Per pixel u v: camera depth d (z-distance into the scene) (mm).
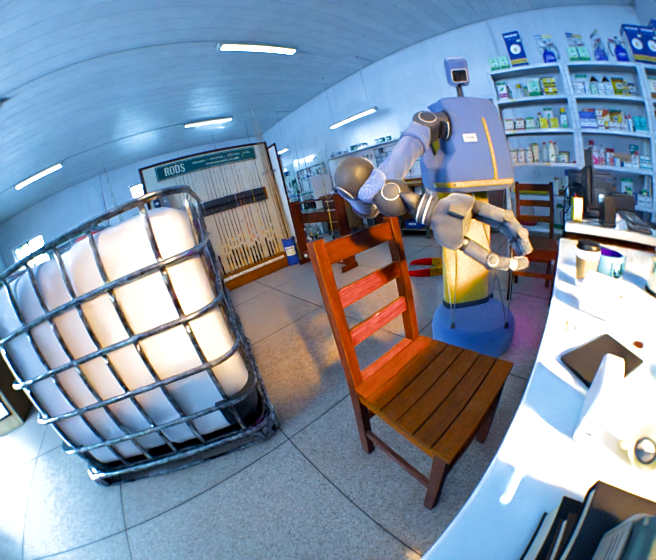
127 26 1039
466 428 515
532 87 1262
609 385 134
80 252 609
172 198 2805
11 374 1210
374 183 445
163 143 4847
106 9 674
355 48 2894
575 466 139
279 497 801
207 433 1007
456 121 902
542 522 107
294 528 665
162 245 729
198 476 908
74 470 809
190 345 853
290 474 903
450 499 647
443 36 2363
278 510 744
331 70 3646
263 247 3797
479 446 807
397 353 865
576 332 301
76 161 3160
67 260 600
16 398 1147
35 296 525
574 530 62
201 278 870
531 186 1533
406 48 2900
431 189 1267
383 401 679
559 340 311
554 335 326
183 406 896
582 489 113
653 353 175
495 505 150
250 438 1120
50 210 3811
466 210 372
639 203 923
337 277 3014
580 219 843
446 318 1431
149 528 607
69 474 768
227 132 5933
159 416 857
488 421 755
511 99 1459
